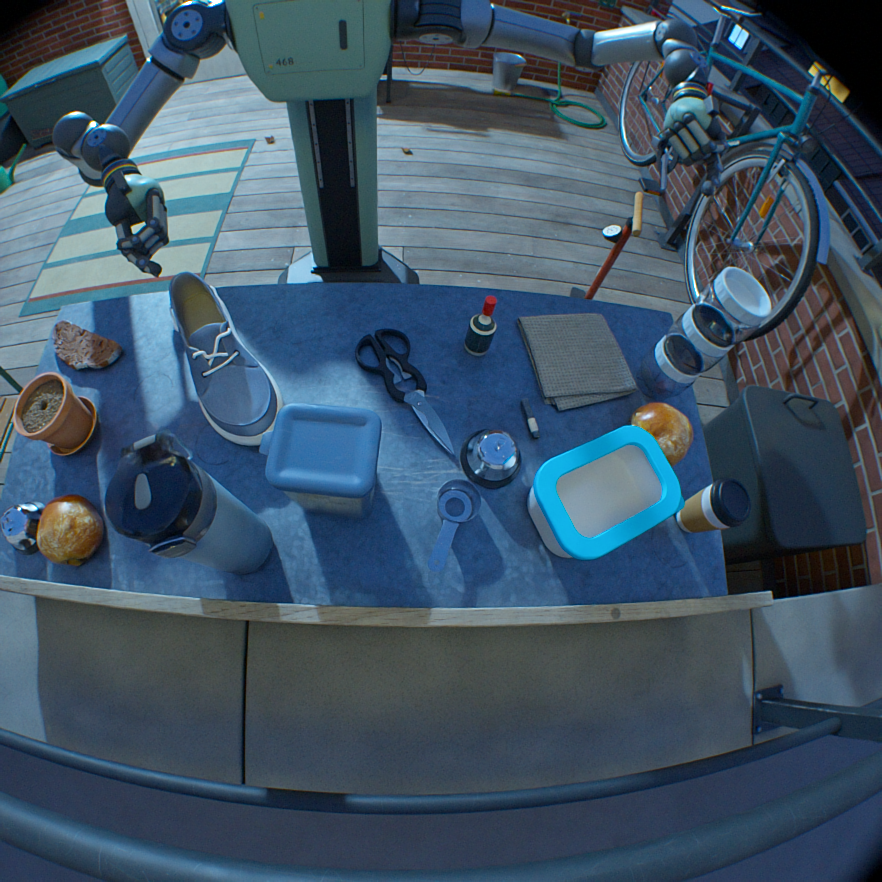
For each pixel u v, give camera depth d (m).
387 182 1.927
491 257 1.789
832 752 1.201
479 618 0.429
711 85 1.023
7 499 0.536
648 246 1.882
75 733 0.535
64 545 0.472
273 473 0.404
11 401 1.035
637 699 0.581
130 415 0.578
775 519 0.826
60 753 0.376
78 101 1.906
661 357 0.534
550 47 0.586
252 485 0.554
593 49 0.572
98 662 0.571
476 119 2.160
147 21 1.749
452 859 1.139
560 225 1.881
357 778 0.544
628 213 1.952
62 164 2.070
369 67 0.615
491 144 2.073
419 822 1.176
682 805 1.179
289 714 0.567
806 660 0.593
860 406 0.956
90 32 1.696
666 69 0.433
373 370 0.596
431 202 1.888
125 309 0.633
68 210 1.904
